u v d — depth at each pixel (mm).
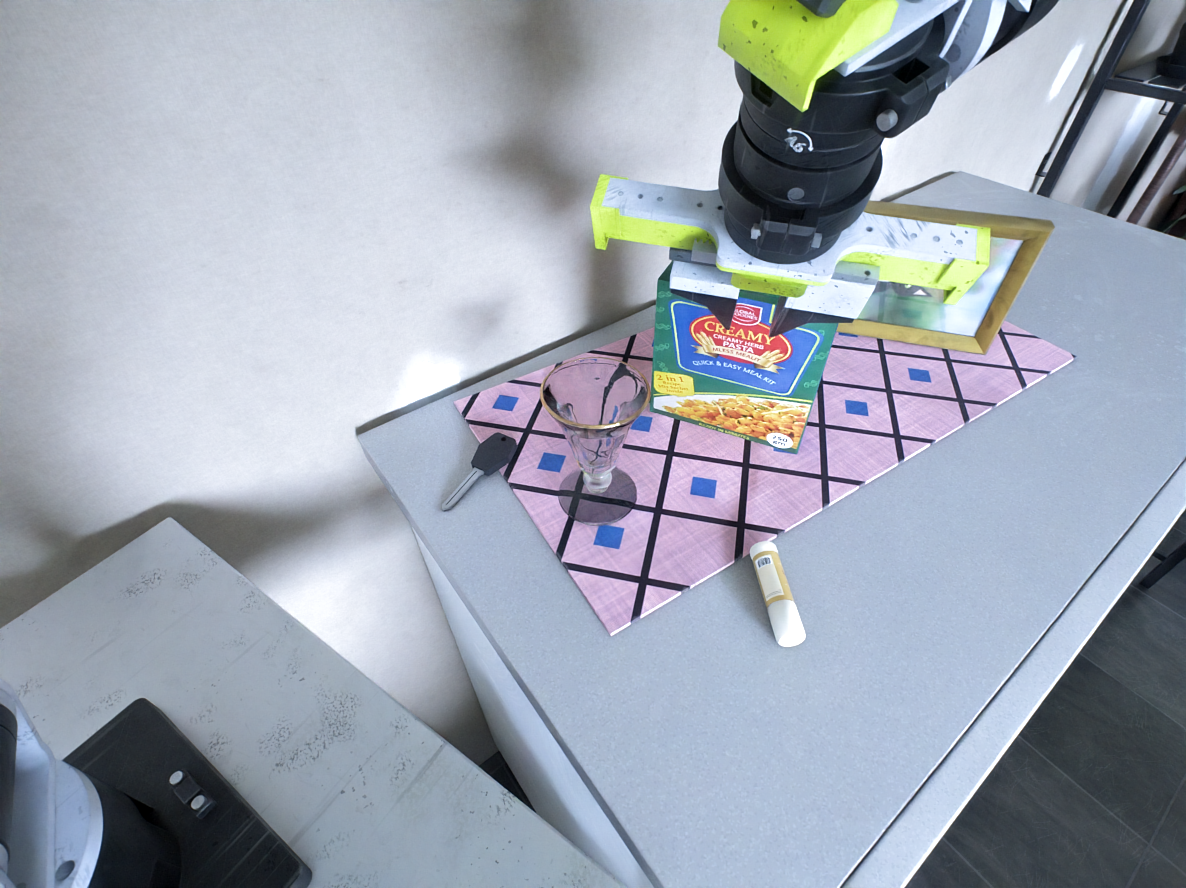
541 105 459
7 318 333
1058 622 379
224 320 404
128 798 260
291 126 366
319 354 459
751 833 296
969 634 373
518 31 418
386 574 647
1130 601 1335
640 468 471
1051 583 399
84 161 317
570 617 382
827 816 302
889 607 386
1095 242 757
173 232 359
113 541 440
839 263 284
